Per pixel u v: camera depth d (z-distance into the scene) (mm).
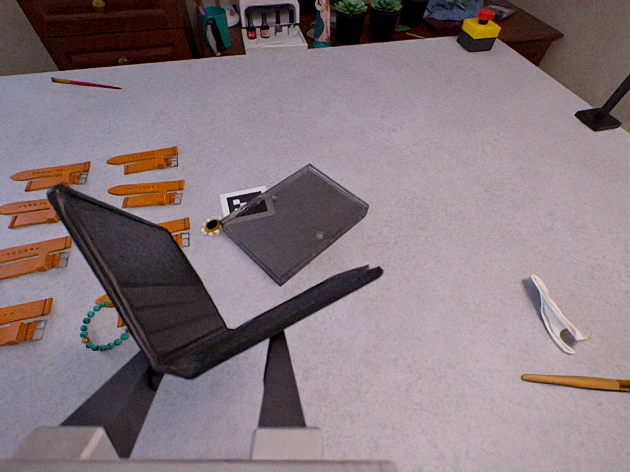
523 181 539
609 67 1087
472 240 461
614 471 301
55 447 91
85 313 379
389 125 624
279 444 93
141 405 120
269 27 1049
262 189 510
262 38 1064
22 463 74
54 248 428
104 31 913
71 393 328
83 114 617
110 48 950
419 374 349
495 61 800
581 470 301
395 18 1021
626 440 317
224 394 331
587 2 1113
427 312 392
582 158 580
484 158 572
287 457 90
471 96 697
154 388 127
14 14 1127
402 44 843
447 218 484
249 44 1035
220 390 333
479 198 512
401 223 476
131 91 670
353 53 804
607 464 305
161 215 472
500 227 477
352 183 524
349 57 790
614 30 1053
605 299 410
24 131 580
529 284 420
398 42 850
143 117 616
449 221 481
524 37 1148
